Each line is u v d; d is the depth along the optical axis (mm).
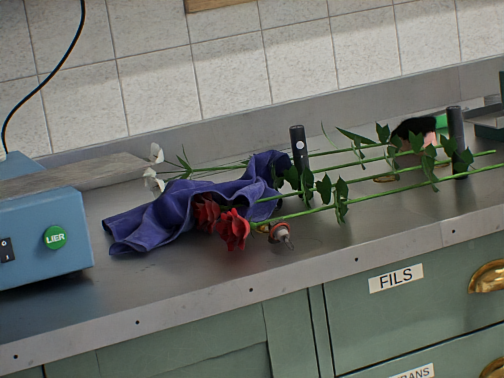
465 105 2340
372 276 1604
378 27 2285
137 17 2077
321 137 2238
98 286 1525
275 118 2213
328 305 1583
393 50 2309
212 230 1684
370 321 1616
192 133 2147
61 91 2043
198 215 1680
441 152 1976
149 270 1562
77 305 1461
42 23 2007
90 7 2037
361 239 1559
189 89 2143
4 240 1505
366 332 1617
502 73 2038
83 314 1424
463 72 2372
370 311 1613
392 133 2013
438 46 2351
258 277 1485
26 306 1486
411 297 1638
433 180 1665
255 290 1487
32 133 2035
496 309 1706
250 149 2202
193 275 1513
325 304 1584
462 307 1679
